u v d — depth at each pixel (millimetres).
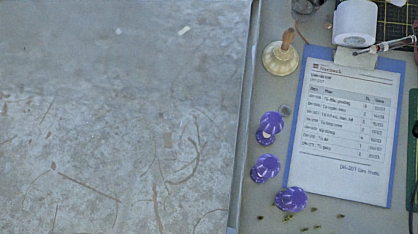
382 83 1037
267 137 989
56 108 1833
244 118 1687
